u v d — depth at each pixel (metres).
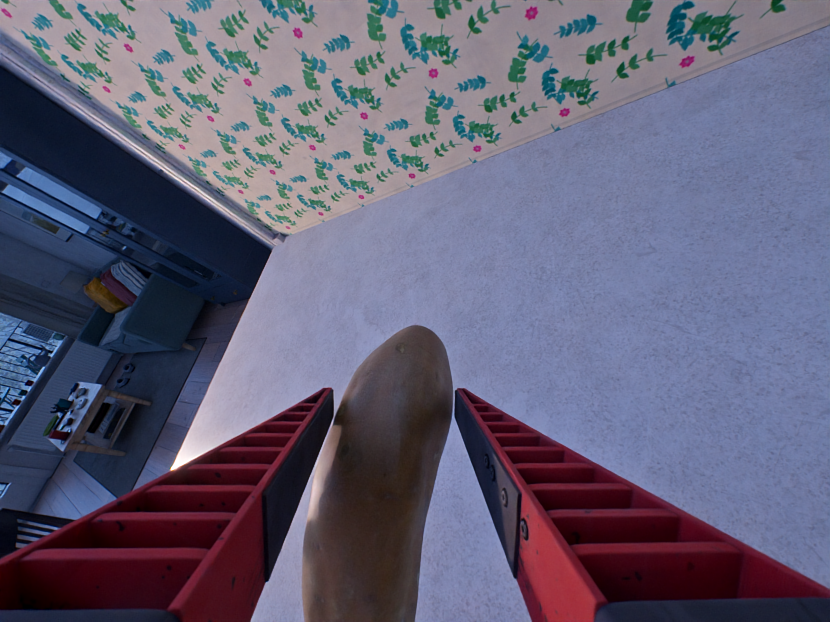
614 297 0.447
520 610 0.357
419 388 0.165
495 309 0.547
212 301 3.240
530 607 0.078
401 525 0.137
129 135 0.894
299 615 0.503
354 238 0.910
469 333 0.555
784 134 0.417
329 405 0.161
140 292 3.001
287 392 0.771
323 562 0.131
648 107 0.552
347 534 0.133
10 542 1.271
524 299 0.524
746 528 0.294
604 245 0.488
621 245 0.474
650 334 0.404
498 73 0.584
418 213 0.791
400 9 0.534
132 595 0.062
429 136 0.721
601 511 0.076
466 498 0.441
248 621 0.075
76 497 3.337
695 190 0.449
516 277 0.551
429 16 0.533
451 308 0.602
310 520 0.143
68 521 1.587
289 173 0.911
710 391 0.349
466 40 0.551
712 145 0.463
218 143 0.870
